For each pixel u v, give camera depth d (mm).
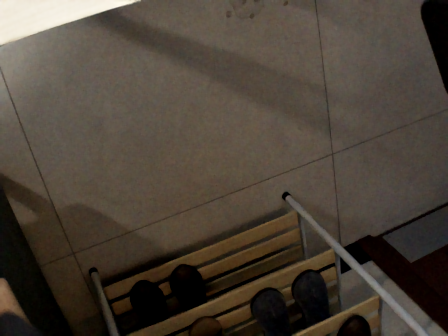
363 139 1667
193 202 1533
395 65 1591
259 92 1460
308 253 1789
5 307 773
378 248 1791
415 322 1135
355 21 1474
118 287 1439
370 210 1813
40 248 1414
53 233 1410
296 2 1384
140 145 1397
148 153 1415
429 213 1913
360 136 1657
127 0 505
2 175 1289
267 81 1454
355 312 1220
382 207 1829
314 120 1567
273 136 1538
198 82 1381
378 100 1624
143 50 1291
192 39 1325
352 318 1203
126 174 1417
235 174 1545
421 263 1713
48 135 1292
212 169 1510
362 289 1672
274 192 1625
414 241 1805
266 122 1509
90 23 1214
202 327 1318
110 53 1263
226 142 1489
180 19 1291
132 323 1511
